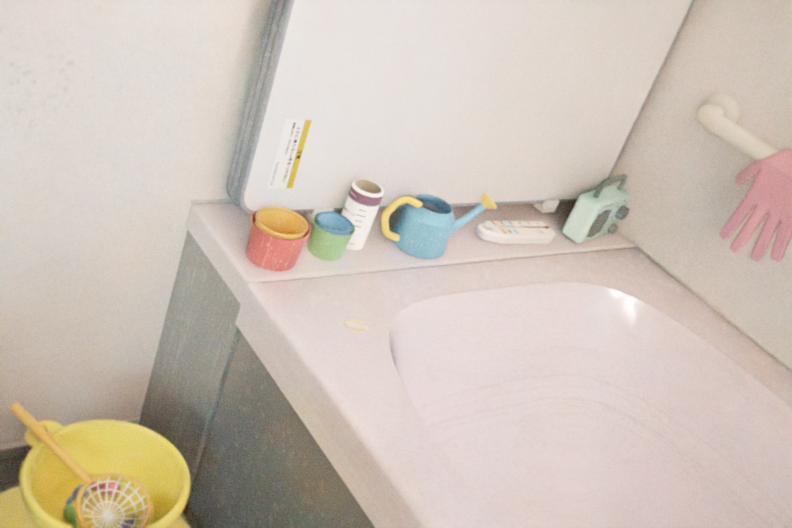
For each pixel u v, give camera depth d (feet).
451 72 4.285
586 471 4.942
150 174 4.023
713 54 4.978
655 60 5.094
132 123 3.813
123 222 4.106
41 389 4.467
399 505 3.115
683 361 4.765
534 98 4.717
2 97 3.439
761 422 4.507
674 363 4.791
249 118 3.875
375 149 4.304
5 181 3.663
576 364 4.861
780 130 4.706
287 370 3.645
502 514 4.668
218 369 4.176
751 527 4.542
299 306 3.817
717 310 5.054
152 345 4.692
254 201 4.079
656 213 5.346
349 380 3.509
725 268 5.015
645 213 5.407
